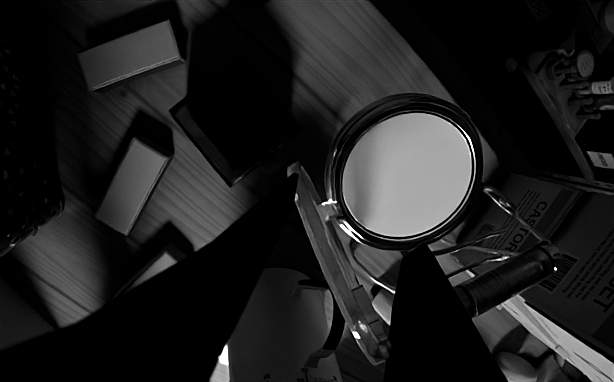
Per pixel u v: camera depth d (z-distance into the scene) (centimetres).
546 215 30.3
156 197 31.0
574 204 28.3
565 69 73.5
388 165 12.6
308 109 32.0
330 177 12.6
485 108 74.4
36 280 30.1
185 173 31.1
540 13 64.4
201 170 31.3
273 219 6.1
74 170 28.8
